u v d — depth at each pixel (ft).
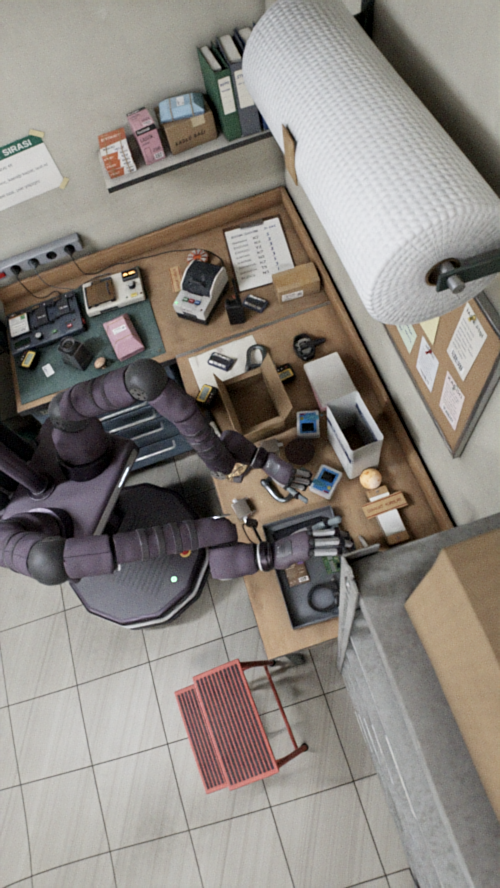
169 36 4.956
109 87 5.214
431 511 5.146
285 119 2.701
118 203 6.431
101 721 7.536
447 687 1.424
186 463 8.892
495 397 3.326
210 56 4.964
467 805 1.386
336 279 6.036
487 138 2.446
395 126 2.265
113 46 4.896
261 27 2.854
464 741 1.449
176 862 6.685
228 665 6.091
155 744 7.307
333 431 5.208
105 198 6.322
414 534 5.089
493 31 2.192
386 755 3.433
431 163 2.150
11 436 5.220
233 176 6.556
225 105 5.110
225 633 7.731
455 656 1.219
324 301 6.298
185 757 7.183
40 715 7.698
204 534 3.777
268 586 5.122
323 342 6.082
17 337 6.711
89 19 4.667
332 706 7.138
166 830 6.854
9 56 4.733
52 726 7.611
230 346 6.267
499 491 3.731
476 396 3.484
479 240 2.220
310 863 6.451
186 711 6.638
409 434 5.328
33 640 8.152
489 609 0.972
